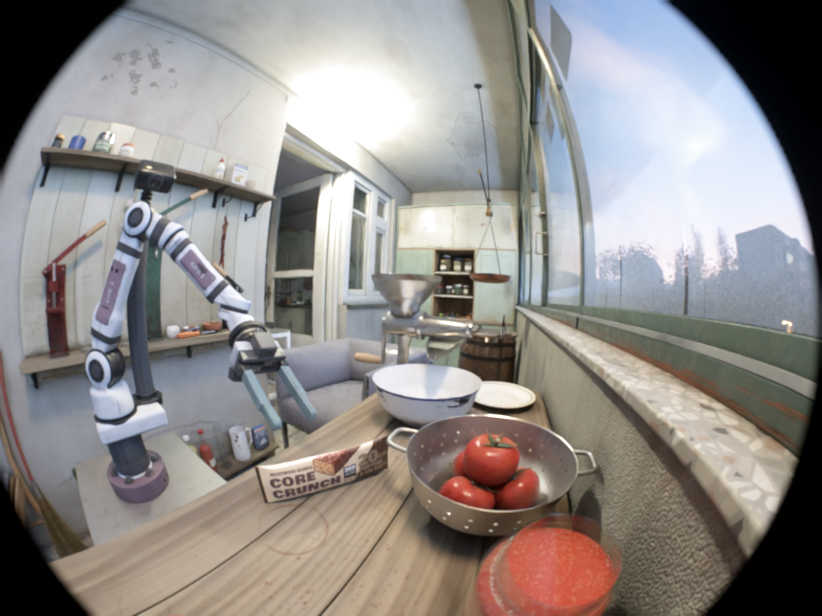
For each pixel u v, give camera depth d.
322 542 0.207
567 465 0.235
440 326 0.645
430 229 3.094
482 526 0.180
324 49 0.931
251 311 1.412
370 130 1.998
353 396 1.423
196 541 0.154
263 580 0.139
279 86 1.193
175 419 0.953
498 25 0.657
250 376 0.336
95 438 0.509
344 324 2.426
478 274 1.406
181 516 0.179
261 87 1.071
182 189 0.863
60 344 0.388
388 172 2.896
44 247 0.269
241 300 0.419
